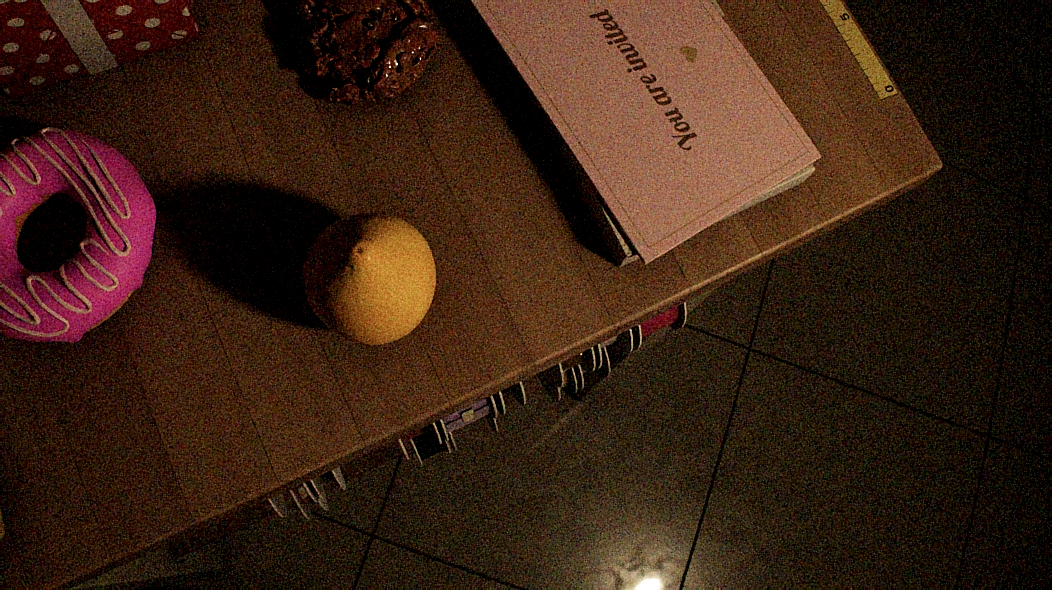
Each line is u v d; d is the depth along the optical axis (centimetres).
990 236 150.0
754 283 142.0
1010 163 154.7
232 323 41.4
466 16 47.2
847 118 48.4
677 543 129.6
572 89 44.3
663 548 129.2
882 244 146.7
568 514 129.0
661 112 44.5
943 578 132.7
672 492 131.6
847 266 144.8
